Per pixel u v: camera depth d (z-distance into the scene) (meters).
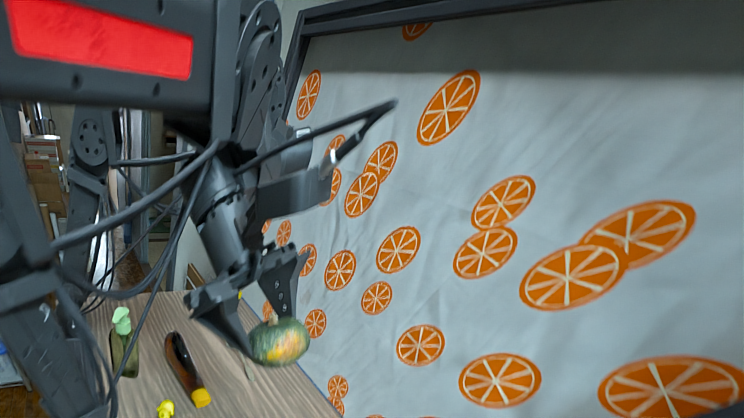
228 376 0.665
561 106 0.277
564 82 0.273
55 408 0.291
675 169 0.230
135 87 0.160
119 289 2.327
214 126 0.203
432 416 0.431
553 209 0.291
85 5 0.127
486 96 0.324
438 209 0.383
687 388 0.239
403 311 0.447
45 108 4.031
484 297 0.353
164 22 0.150
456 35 0.339
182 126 0.239
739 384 0.219
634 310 0.257
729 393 0.223
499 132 0.319
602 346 0.276
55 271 0.185
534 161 0.298
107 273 0.527
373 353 0.507
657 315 0.247
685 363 0.238
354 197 0.495
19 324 0.202
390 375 0.484
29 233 0.150
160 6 0.147
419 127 0.389
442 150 0.369
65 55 0.133
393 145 0.423
